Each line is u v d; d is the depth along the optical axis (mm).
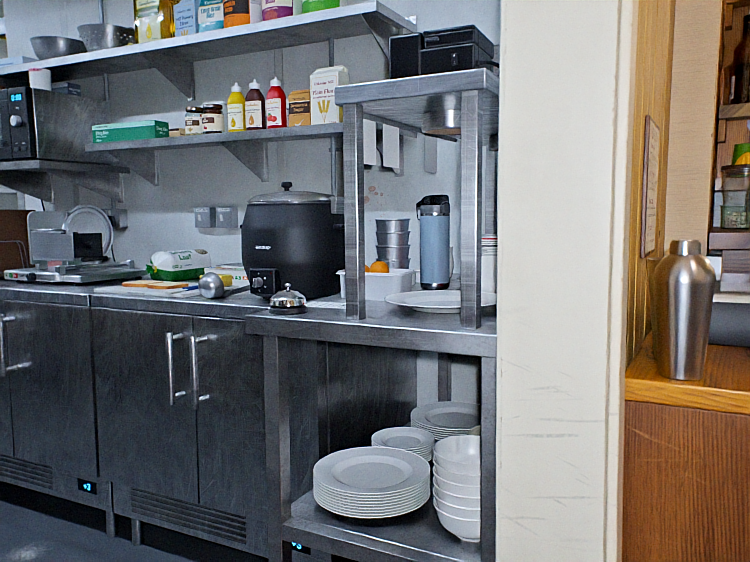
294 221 1810
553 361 931
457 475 1242
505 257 949
